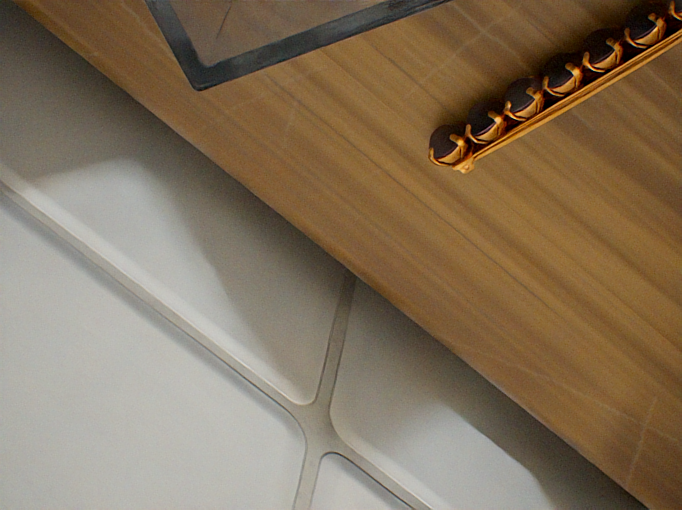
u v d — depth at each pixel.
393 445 0.381
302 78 0.348
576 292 0.366
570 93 0.336
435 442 0.392
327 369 0.382
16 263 0.337
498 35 0.338
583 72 0.333
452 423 0.401
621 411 0.380
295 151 0.357
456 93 0.346
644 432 0.382
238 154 0.359
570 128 0.347
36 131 0.364
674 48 0.335
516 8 0.335
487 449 0.404
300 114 0.353
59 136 0.368
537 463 0.414
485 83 0.344
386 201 0.360
